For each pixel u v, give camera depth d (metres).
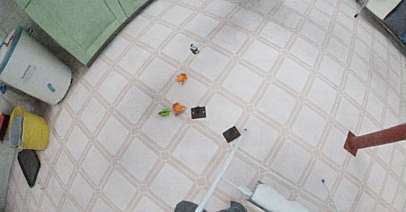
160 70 0.962
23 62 0.497
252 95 0.913
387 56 1.006
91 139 0.863
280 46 0.995
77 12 0.622
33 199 0.733
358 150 0.820
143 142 0.858
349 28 1.063
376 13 0.913
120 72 0.969
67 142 0.858
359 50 1.005
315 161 0.817
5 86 0.566
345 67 0.961
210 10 1.081
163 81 0.943
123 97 0.925
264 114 0.886
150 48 1.006
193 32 1.029
